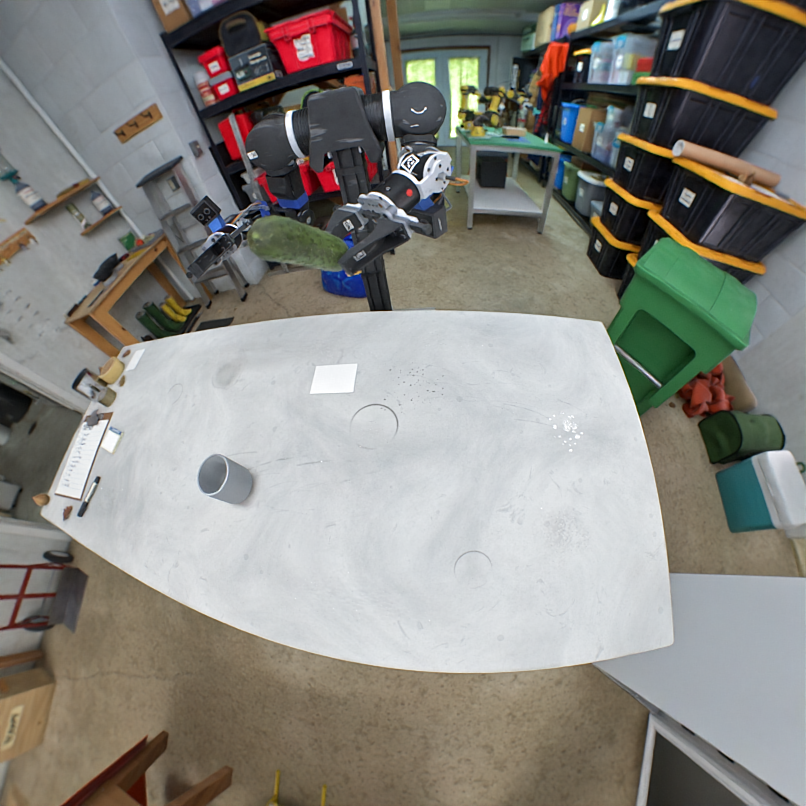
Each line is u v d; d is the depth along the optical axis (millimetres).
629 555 349
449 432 501
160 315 1833
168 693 706
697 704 261
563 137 2098
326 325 672
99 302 1080
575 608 326
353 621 356
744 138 633
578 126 1724
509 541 397
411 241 2191
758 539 757
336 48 812
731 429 885
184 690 724
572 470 439
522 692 702
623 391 502
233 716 683
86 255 1152
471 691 734
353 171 439
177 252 1582
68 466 545
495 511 424
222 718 674
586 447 455
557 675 714
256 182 1459
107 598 926
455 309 1693
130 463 532
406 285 1860
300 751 620
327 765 591
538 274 1838
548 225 2272
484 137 1587
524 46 2084
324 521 442
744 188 554
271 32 659
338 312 1787
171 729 617
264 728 666
